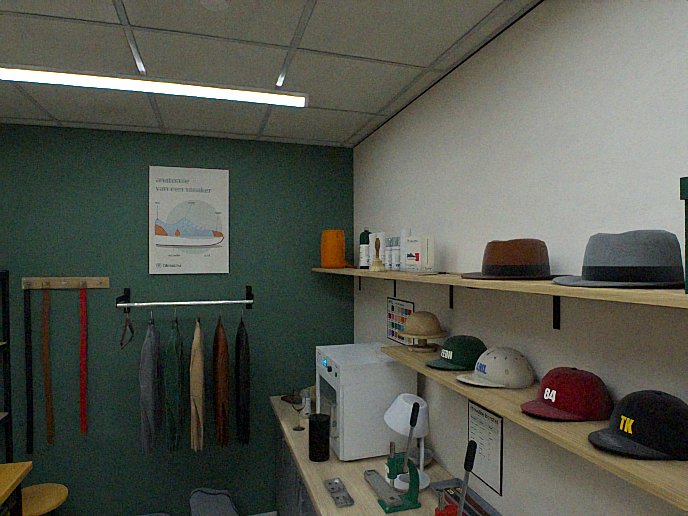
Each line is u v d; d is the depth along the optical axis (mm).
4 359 2428
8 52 1600
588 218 1167
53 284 2515
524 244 1137
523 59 1407
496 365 1298
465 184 1744
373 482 1703
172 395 2221
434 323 1776
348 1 1325
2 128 2445
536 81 1352
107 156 2621
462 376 1344
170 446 2246
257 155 2905
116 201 2637
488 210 1600
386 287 2537
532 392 1227
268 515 2910
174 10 1360
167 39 1545
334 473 1836
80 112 2291
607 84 1102
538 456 1346
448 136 1867
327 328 3053
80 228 2575
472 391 1245
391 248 2179
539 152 1344
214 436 2813
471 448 1222
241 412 2339
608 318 1106
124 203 2651
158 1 1308
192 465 2769
